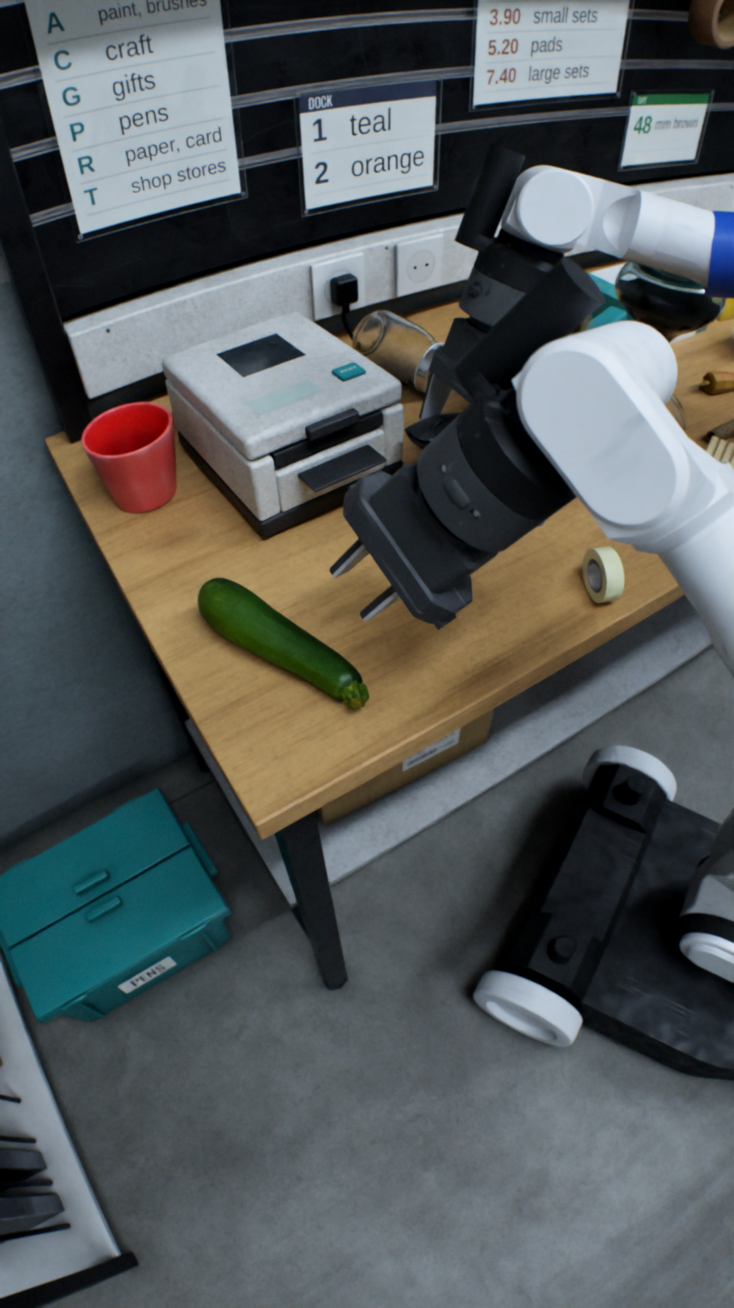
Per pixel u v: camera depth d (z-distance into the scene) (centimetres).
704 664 177.8
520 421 39.5
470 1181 112.1
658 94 97.4
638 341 36.6
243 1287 102.2
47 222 70.1
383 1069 124.6
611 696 145.3
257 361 75.8
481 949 137.7
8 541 101.9
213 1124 118.9
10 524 100.1
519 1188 111.0
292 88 72.7
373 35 72.1
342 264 90.8
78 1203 103.7
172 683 67.6
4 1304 64.3
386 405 73.8
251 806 58.9
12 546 102.9
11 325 80.1
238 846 152.4
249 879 147.9
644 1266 101.6
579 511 79.6
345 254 90.9
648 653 151.7
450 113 84.7
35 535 104.0
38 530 103.7
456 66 79.8
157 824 130.9
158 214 76.3
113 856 127.1
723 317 109.4
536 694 146.1
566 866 127.4
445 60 78.5
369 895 145.3
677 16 89.1
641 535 37.0
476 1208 109.3
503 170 54.8
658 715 169.0
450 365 68.5
